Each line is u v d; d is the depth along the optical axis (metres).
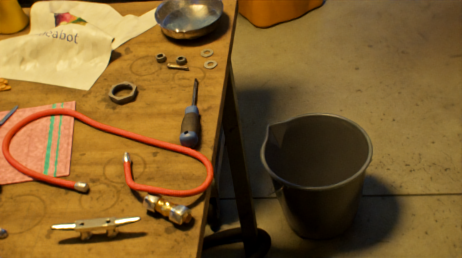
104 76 1.720
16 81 1.743
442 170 2.584
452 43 3.055
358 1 3.329
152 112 1.615
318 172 2.543
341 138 2.444
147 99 1.647
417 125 2.750
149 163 1.508
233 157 2.129
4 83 1.724
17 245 1.395
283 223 2.497
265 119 2.859
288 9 3.234
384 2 3.303
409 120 2.772
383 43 3.103
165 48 1.770
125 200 1.445
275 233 2.471
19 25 1.877
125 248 1.363
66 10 1.885
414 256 2.349
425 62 2.991
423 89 2.882
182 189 1.449
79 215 1.431
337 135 2.447
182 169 1.487
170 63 1.728
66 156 1.542
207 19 1.812
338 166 2.508
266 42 3.193
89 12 1.896
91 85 1.699
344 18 3.252
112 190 1.467
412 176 2.580
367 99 2.876
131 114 1.618
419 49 3.051
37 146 1.573
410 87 2.898
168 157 1.514
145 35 1.815
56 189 1.485
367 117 2.807
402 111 2.809
